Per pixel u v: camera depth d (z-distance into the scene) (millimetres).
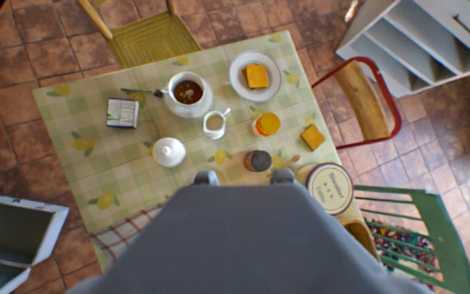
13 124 1136
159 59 906
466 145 1840
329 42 1639
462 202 1768
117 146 536
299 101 665
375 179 1609
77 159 514
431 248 1637
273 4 1560
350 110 1619
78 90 529
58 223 1099
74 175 509
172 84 524
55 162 1159
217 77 613
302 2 1618
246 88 620
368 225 1536
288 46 675
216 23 1446
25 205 1042
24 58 1176
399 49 1400
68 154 511
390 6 1165
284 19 1568
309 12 1623
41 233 1103
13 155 1122
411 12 1250
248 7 1512
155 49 906
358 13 1700
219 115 509
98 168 522
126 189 531
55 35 1221
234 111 614
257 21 1517
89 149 522
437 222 639
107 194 521
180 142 529
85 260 1146
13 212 1087
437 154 1764
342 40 1663
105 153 528
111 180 526
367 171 1604
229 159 597
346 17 1696
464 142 1838
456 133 1830
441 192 1733
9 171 1112
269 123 528
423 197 643
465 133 1851
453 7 1014
